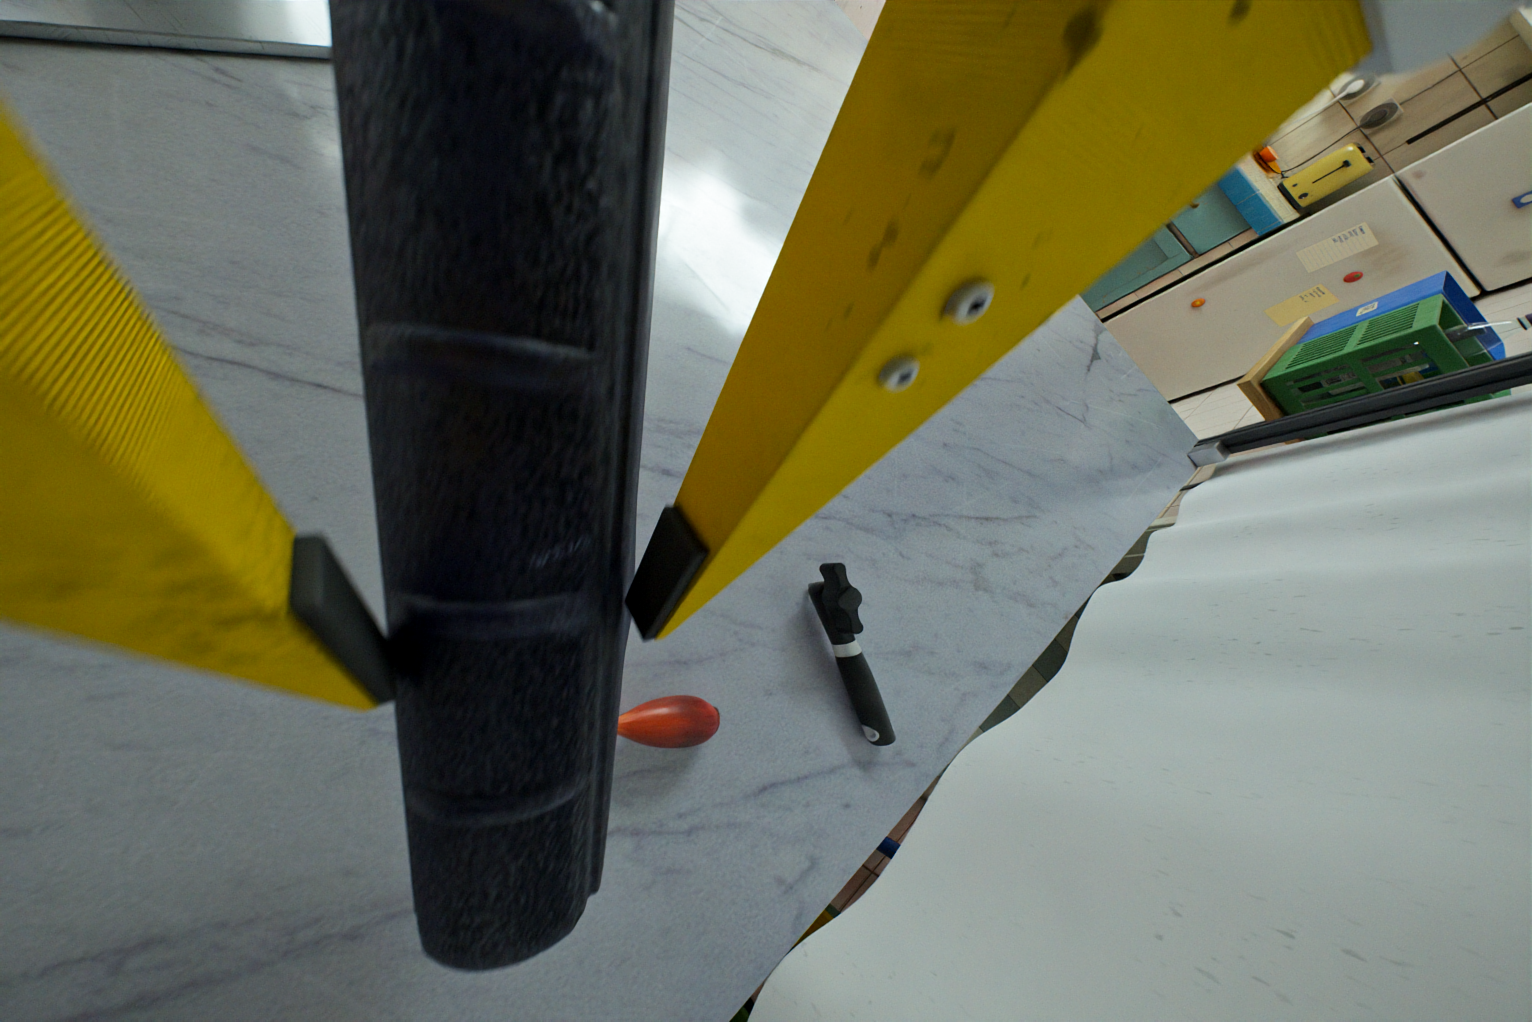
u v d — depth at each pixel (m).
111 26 0.314
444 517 0.051
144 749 0.231
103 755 0.225
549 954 0.268
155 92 0.322
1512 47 1.431
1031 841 0.317
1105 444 0.688
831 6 0.761
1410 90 1.579
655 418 0.401
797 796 0.352
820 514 0.440
